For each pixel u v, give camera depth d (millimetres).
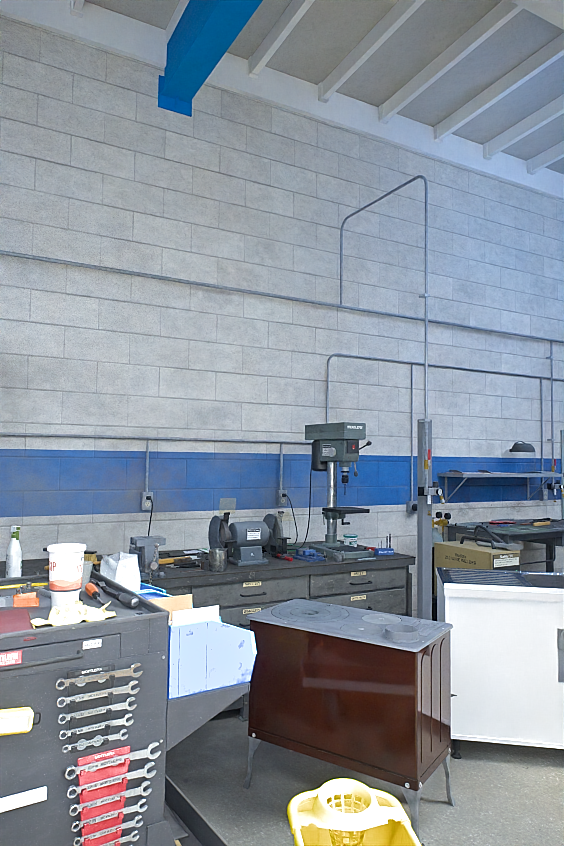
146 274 4010
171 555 3841
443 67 4407
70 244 3840
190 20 3764
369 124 4989
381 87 4806
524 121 5238
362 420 4878
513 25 4174
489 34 4084
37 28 3801
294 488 4548
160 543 3104
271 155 4579
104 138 3974
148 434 4028
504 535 4628
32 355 3702
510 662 2943
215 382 4277
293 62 4510
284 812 2496
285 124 4651
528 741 2901
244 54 4420
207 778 2752
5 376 3624
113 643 1540
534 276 5960
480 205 5639
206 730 3235
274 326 4526
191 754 2972
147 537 3147
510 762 2936
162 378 4092
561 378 6089
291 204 4645
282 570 3452
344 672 2458
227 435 4303
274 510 4458
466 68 4599
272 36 4159
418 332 5205
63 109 3856
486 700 2952
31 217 3735
